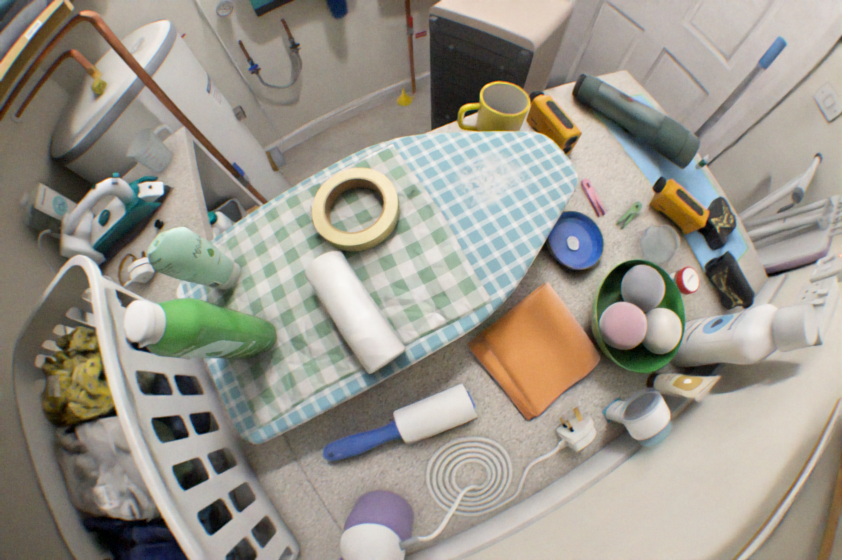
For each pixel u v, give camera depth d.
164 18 0.573
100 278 0.259
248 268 0.412
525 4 0.775
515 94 0.473
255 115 1.258
